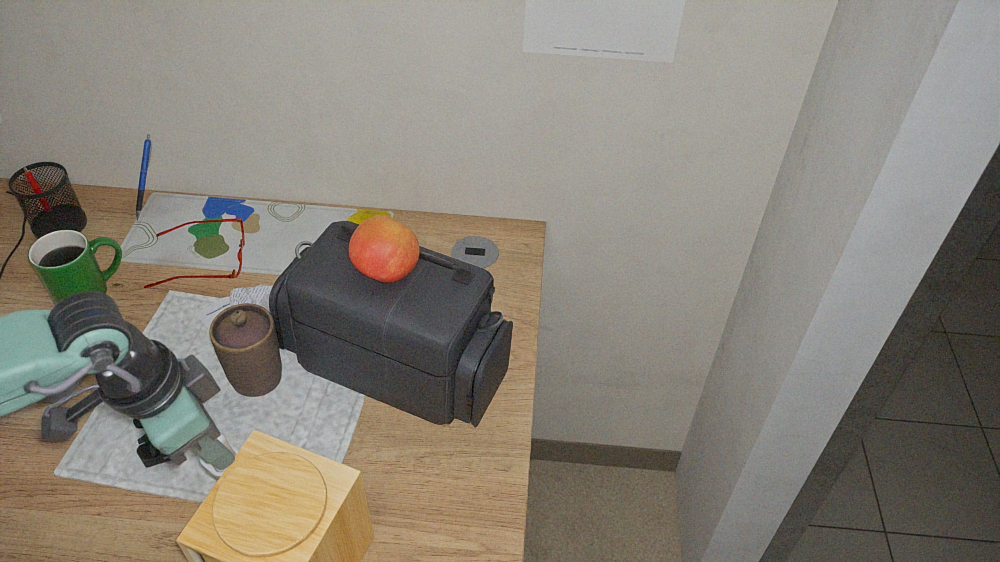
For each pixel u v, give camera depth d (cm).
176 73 123.5
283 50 119.2
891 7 90.3
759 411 127.5
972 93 82.0
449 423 108.7
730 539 150.9
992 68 79.9
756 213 134.0
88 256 117.0
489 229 136.2
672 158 127.5
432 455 106.3
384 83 121.9
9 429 106.8
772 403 121.2
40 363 63.5
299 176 136.1
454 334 97.3
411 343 97.9
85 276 117.5
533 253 132.7
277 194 139.3
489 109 123.7
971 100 82.6
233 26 117.1
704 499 159.2
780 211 125.0
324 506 82.6
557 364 166.2
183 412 74.0
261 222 135.2
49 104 129.5
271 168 135.3
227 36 118.3
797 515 142.6
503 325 104.8
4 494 100.5
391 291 100.4
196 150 133.8
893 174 89.8
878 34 93.2
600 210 136.2
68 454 104.1
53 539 96.7
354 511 88.1
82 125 132.0
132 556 95.6
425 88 121.9
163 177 138.6
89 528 97.8
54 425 72.8
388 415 110.3
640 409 174.9
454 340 97.0
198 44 119.6
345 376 108.9
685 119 122.2
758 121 121.4
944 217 93.5
